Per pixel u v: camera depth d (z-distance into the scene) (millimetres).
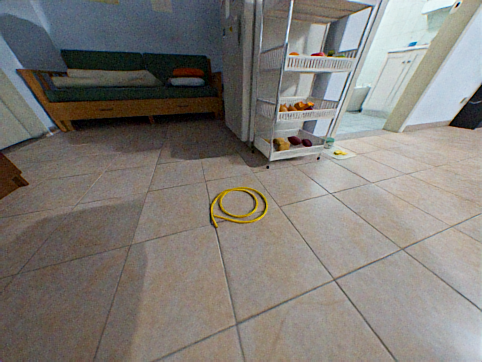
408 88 1466
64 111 1515
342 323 348
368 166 979
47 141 1382
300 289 405
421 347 317
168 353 311
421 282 419
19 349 315
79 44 1827
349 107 2679
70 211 648
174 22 1971
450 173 905
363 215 626
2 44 1250
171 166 981
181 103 1797
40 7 1605
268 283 417
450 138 1444
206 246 510
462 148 1234
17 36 1380
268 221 599
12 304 378
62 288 407
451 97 1555
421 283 417
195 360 303
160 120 2095
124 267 453
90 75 1575
